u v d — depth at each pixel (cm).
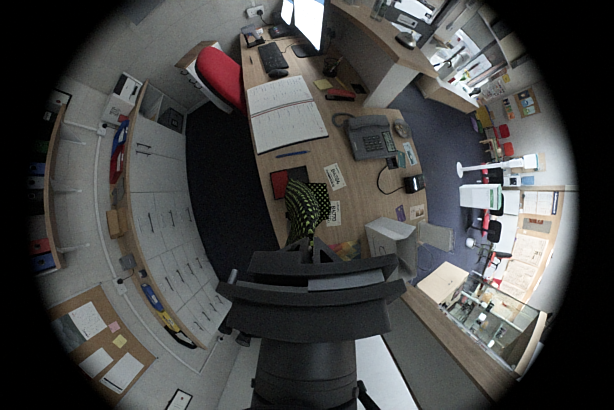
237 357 101.0
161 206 73.0
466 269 138.5
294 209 24.0
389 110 46.2
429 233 44.0
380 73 30.7
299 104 46.0
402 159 49.0
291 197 29.3
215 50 22.5
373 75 35.2
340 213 51.9
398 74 20.7
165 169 79.7
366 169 50.0
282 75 43.8
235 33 34.9
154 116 56.4
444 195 121.9
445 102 91.7
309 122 47.0
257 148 48.3
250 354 111.3
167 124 77.2
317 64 43.6
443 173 118.5
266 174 50.7
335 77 43.6
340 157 49.7
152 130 55.0
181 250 87.0
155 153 64.4
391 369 48.0
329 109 47.4
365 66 35.0
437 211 124.6
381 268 5.8
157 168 68.9
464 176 116.4
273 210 52.1
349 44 30.5
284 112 46.6
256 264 7.0
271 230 128.7
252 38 38.4
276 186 49.8
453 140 110.2
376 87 30.9
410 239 33.7
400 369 18.4
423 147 116.1
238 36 39.3
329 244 53.2
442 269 118.2
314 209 19.7
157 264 54.5
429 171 119.3
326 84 44.7
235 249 131.4
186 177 112.9
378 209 51.6
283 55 42.5
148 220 56.2
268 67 42.9
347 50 35.5
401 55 12.7
